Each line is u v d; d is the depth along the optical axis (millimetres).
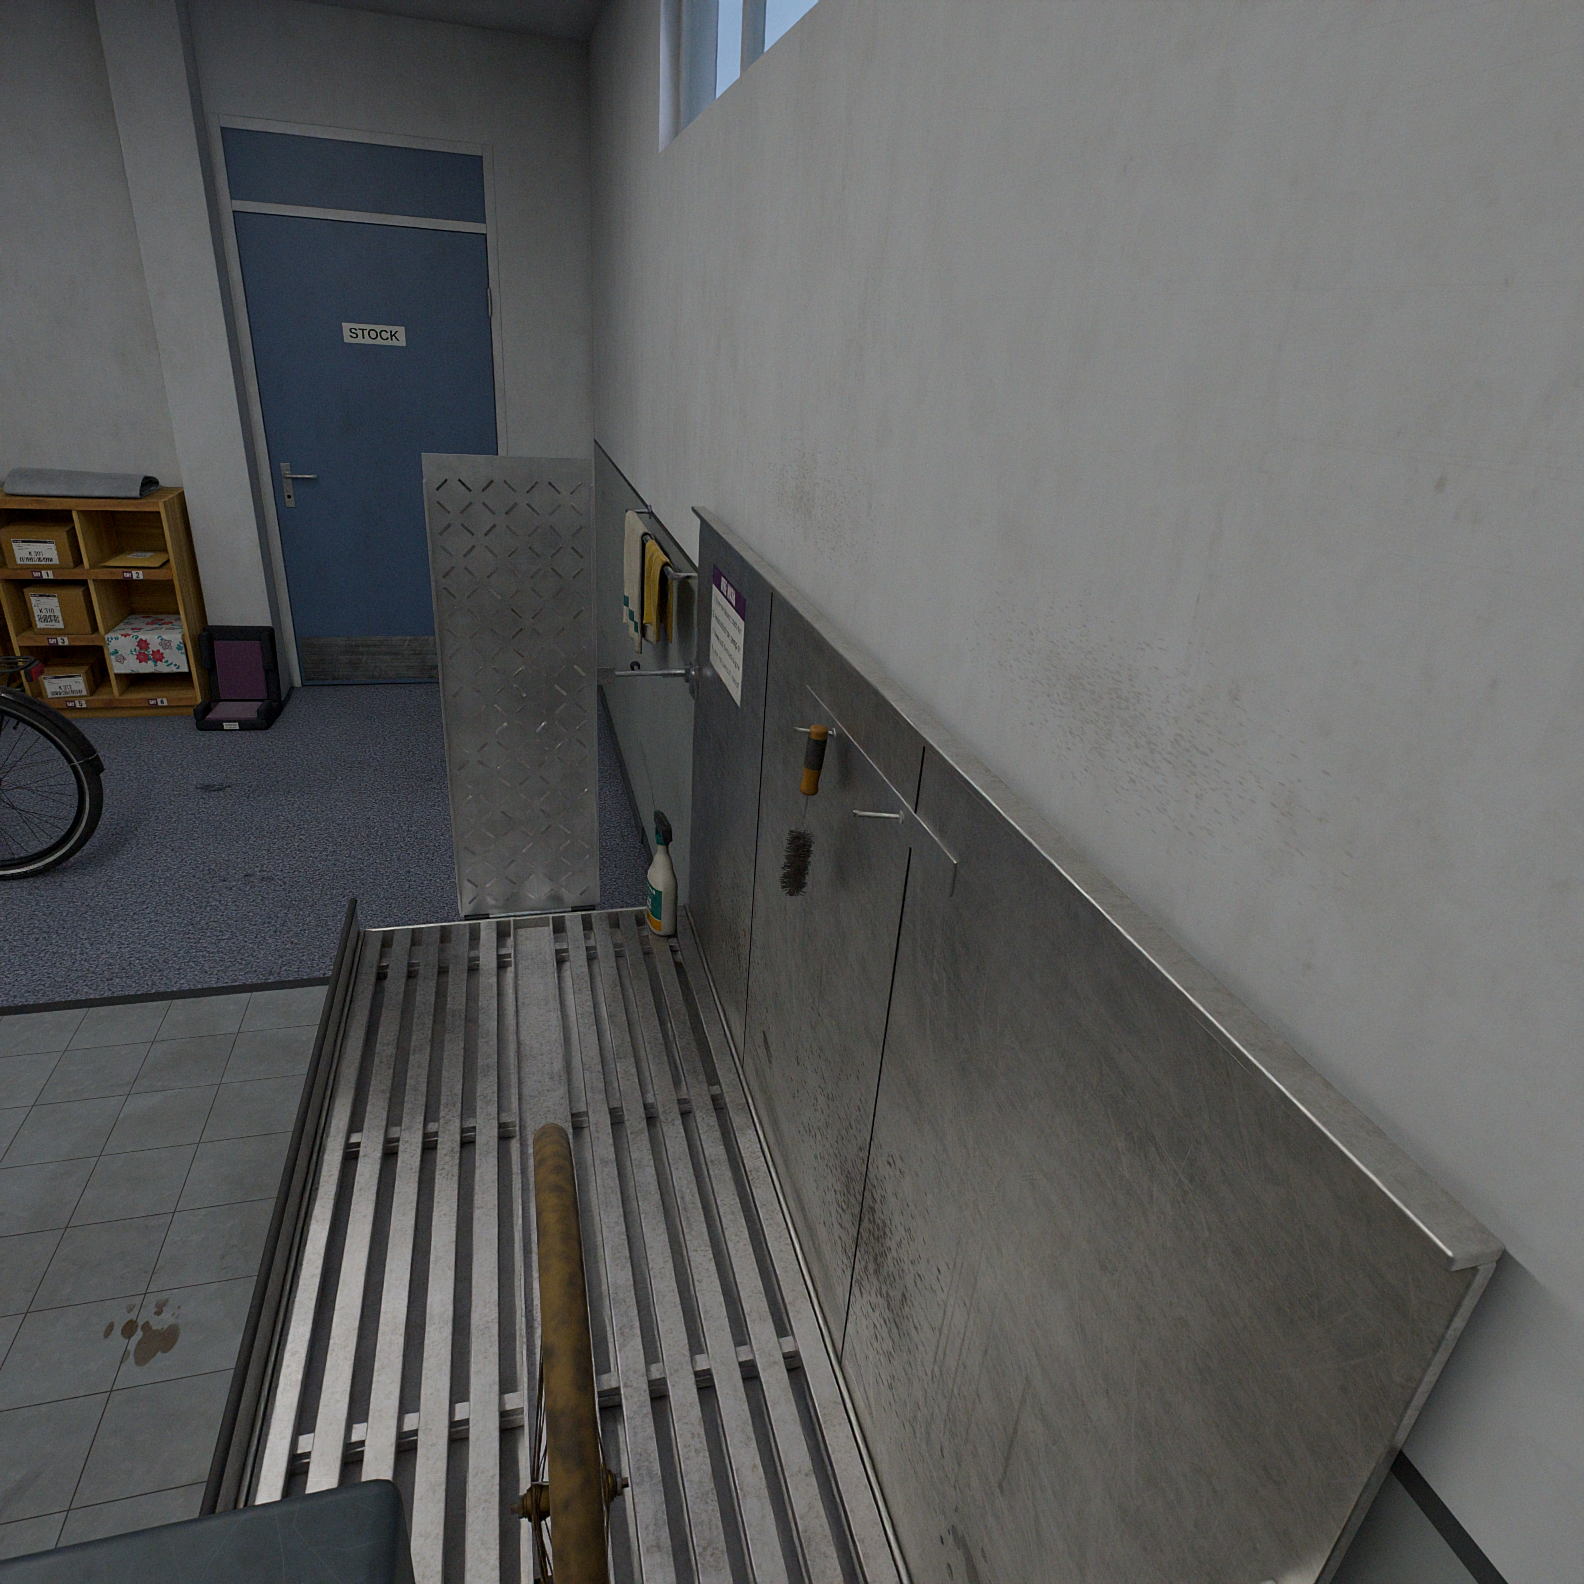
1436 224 481
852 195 1248
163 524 4177
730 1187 1728
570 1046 2121
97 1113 2334
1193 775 674
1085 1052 763
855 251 1248
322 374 4439
